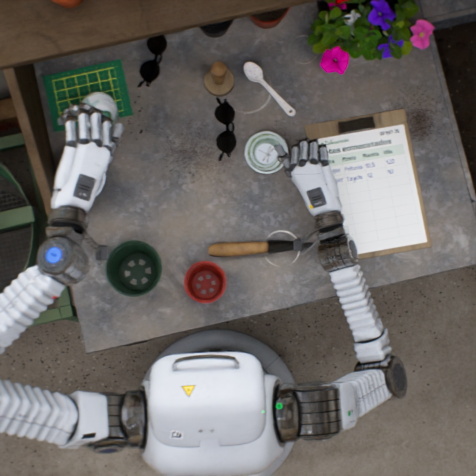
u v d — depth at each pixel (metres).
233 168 2.158
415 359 2.983
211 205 2.148
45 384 2.967
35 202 3.036
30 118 1.954
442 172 2.159
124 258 2.129
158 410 1.515
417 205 2.146
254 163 2.147
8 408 1.619
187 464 1.681
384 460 2.945
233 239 2.139
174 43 2.192
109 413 1.743
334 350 2.985
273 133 2.144
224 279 2.065
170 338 2.986
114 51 2.189
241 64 2.187
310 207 2.006
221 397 1.506
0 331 1.541
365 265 2.133
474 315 3.000
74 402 1.723
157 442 1.697
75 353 2.979
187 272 2.060
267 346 2.773
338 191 2.000
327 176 1.975
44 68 2.183
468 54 2.266
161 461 1.692
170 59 2.188
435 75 2.187
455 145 2.167
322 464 2.942
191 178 2.155
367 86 2.183
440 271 2.133
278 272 2.130
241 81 2.182
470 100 2.268
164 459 1.687
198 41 2.193
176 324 2.115
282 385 1.776
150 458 1.723
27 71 2.062
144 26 1.739
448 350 2.987
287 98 2.178
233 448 1.679
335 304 3.002
